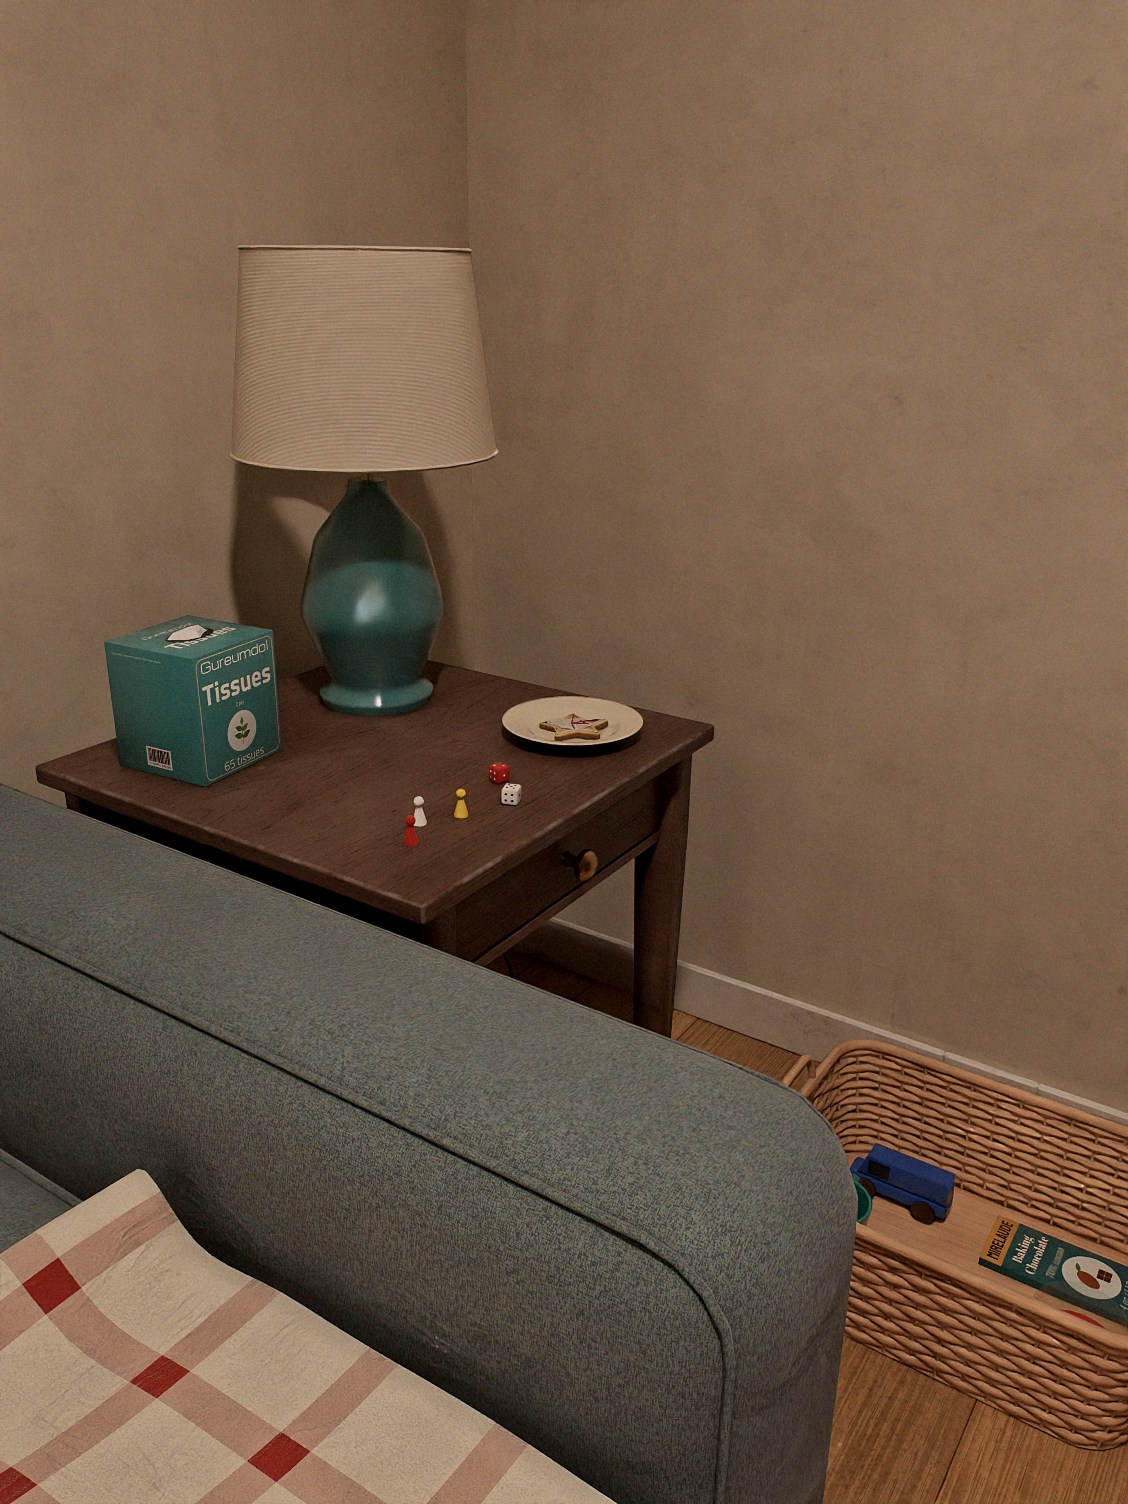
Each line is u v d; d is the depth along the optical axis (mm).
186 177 1273
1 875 913
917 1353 1238
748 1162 633
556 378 1649
